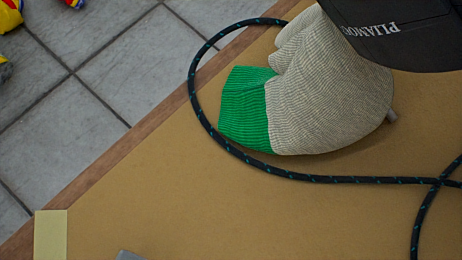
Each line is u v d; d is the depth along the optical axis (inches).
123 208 17.19
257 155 18.22
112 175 17.56
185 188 17.60
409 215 17.84
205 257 16.82
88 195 17.25
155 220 17.13
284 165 18.16
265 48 19.79
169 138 18.20
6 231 49.03
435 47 12.41
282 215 17.52
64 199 17.19
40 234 16.64
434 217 17.88
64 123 53.50
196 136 18.30
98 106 54.47
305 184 17.97
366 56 14.43
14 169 51.31
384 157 18.56
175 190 17.55
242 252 16.97
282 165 18.16
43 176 51.31
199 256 16.81
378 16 12.67
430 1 11.52
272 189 17.82
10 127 52.88
